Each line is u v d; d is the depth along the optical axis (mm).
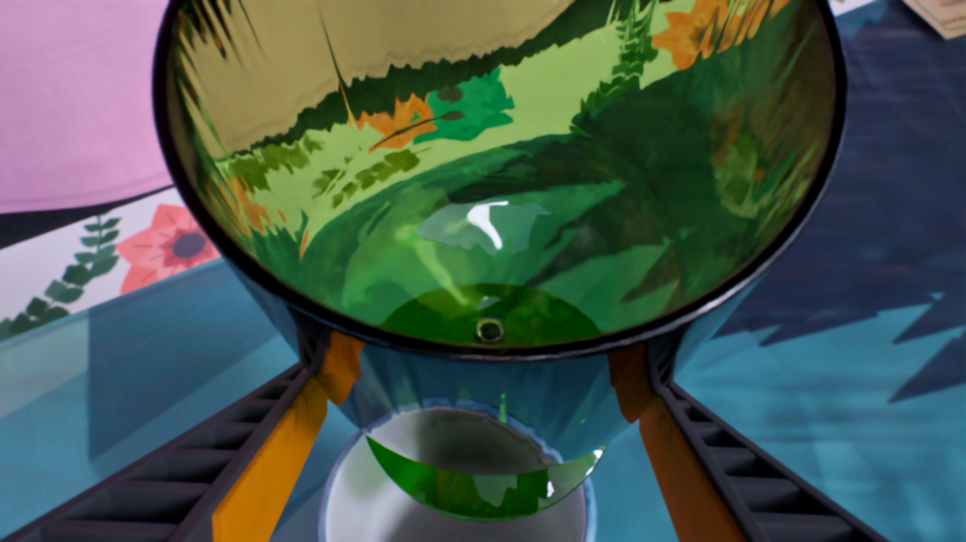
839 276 382
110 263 414
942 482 316
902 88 465
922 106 455
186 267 409
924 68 476
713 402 343
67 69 375
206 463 108
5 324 392
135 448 345
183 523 90
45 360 377
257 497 109
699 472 112
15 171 415
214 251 415
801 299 375
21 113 385
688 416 138
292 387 136
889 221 402
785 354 356
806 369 351
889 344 357
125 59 385
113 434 350
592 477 325
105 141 412
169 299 396
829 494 315
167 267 410
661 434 136
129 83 394
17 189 427
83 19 362
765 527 97
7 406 362
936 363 350
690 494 116
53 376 371
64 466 341
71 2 355
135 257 416
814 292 377
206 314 389
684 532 118
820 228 402
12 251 423
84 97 389
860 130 445
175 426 350
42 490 335
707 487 108
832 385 345
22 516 328
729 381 349
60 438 350
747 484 108
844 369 350
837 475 320
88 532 87
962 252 387
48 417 357
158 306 393
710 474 110
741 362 355
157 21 381
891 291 375
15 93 375
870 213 406
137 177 436
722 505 103
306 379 141
